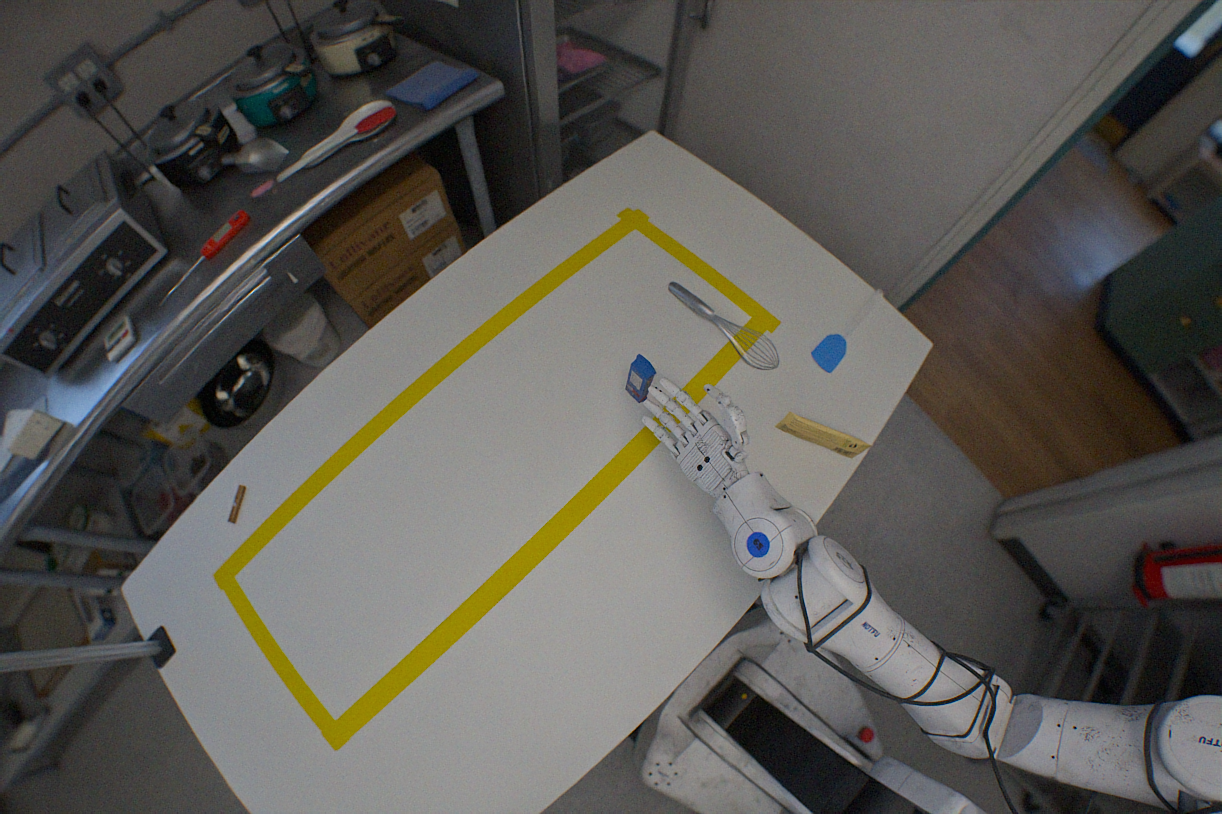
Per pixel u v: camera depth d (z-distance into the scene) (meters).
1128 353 1.598
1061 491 1.109
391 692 0.606
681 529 0.693
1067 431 1.515
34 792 0.940
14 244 0.512
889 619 0.417
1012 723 0.356
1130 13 0.323
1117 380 1.611
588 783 1.151
